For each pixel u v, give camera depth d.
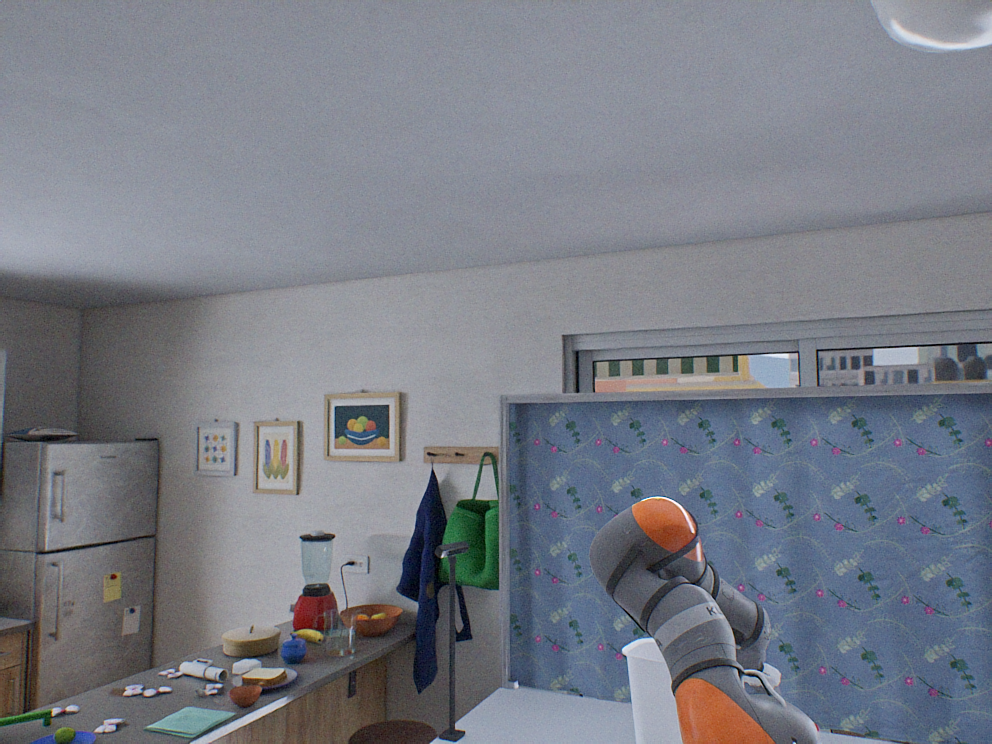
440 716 2.966
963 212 2.317
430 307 3.124
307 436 3.339
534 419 2.648
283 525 3.358
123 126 1.645
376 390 3.205
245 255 2.836
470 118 1.610
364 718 2.921
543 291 2.917
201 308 3.664
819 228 2.493
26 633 3.116
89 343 3.982
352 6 1.186
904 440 2.183
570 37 1.282
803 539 2.268
